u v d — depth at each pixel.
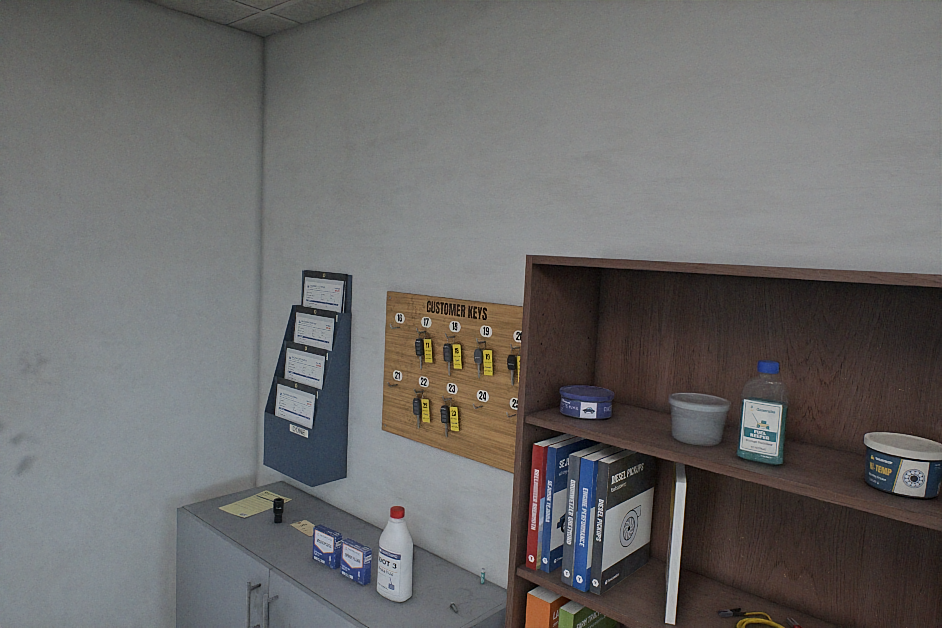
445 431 1.950
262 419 2.703
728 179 1.402
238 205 2.575
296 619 1.815
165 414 2.442
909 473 0.997
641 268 1.213
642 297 1.520
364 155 2.206
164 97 2.328
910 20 1.177
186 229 2.432
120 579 2.380
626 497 1.385
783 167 1.328
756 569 1.370
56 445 2.182
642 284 1.519
